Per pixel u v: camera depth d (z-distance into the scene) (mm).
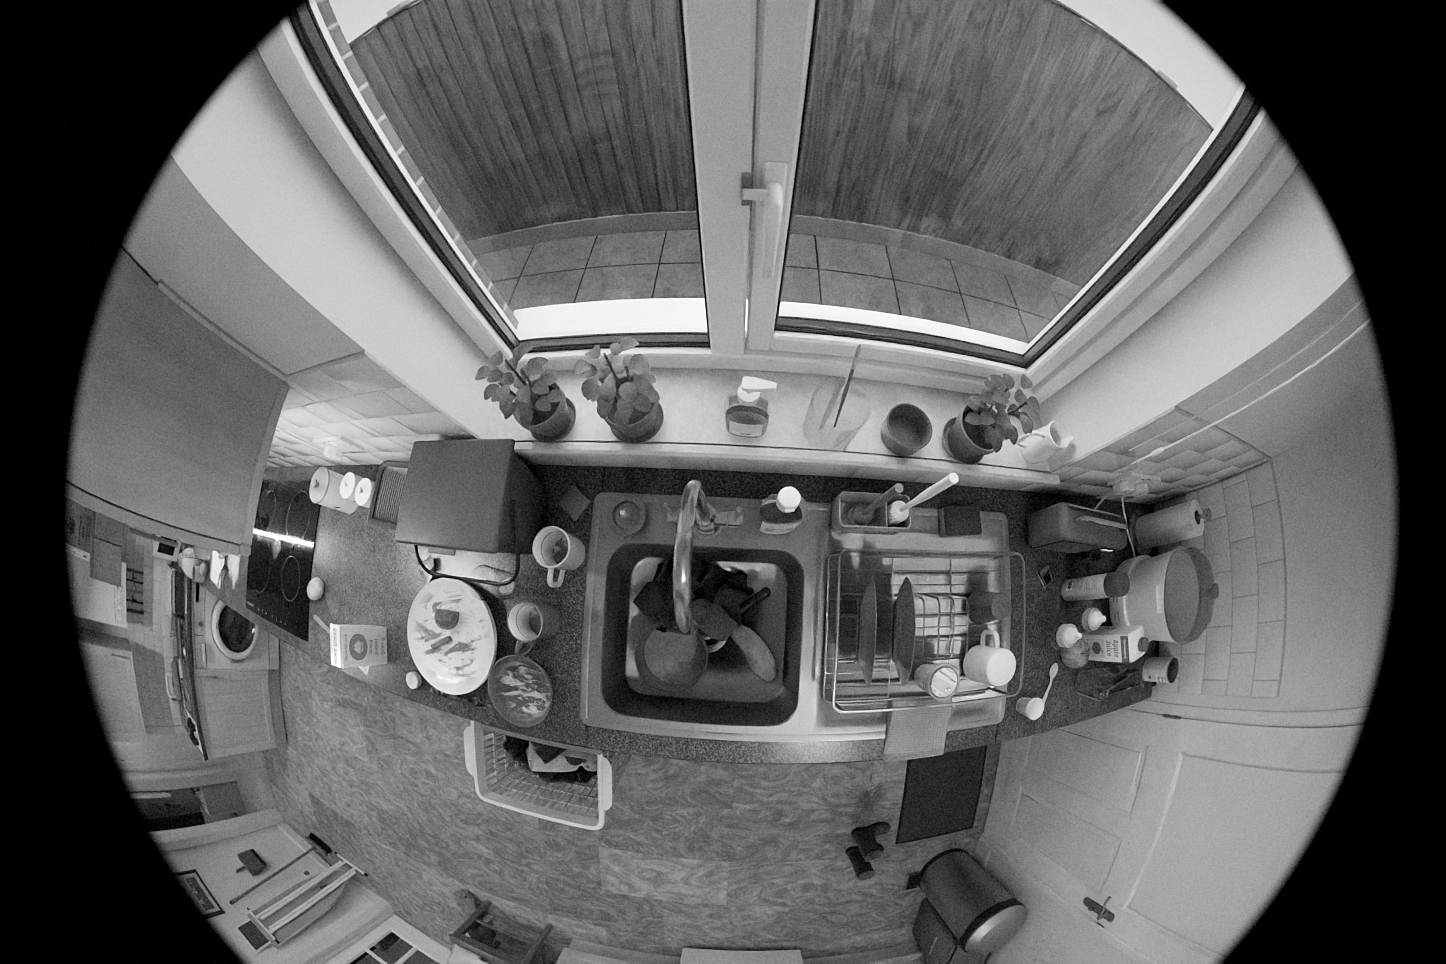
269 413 381
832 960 1228
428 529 629
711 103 263
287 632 780
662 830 1481
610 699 807
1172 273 287
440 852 1376
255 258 162
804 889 1397
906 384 777
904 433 743
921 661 796
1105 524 664
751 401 622
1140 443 510
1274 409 239
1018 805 1254
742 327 643
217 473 275
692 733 762
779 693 935
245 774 1254
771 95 257
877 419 756
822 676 789
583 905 1355
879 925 1314
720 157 331
